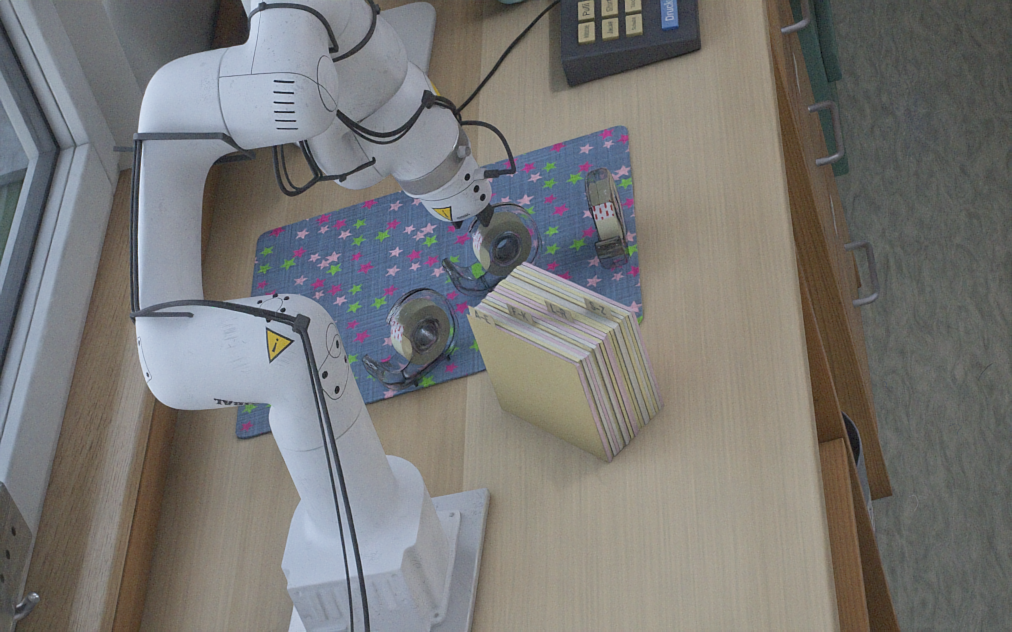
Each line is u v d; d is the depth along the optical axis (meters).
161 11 2.759
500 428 2.269
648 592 2.050
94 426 2.349
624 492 2.150
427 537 2.088
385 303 2.466
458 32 2.813
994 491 3.321
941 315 3.618
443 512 2.185
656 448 2.179
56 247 2.417
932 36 4.145
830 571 2.018
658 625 2.018
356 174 2.264
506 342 2.201
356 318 2.463
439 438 2.287
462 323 2.400
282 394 1.994
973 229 3.739
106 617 2.146
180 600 2.237
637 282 2.358
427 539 2.087
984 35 4.098
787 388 2.181
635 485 2.152
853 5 4.290
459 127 2.309
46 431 2.266
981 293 3.625
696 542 2.075
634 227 2.424
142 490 2.303
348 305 2.484
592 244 2.426
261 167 2.737
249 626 2.181
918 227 3.785
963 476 3.360
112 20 2.590
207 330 2.003
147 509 2.305
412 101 2.247
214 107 2.044
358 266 2.529
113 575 2.182
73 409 2.381
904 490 3.377
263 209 2.673
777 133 2.473
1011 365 3.491
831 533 2.667
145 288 2.031
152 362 2.020
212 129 2.053
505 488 2.205
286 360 1.979
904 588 3.244
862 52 4.177
